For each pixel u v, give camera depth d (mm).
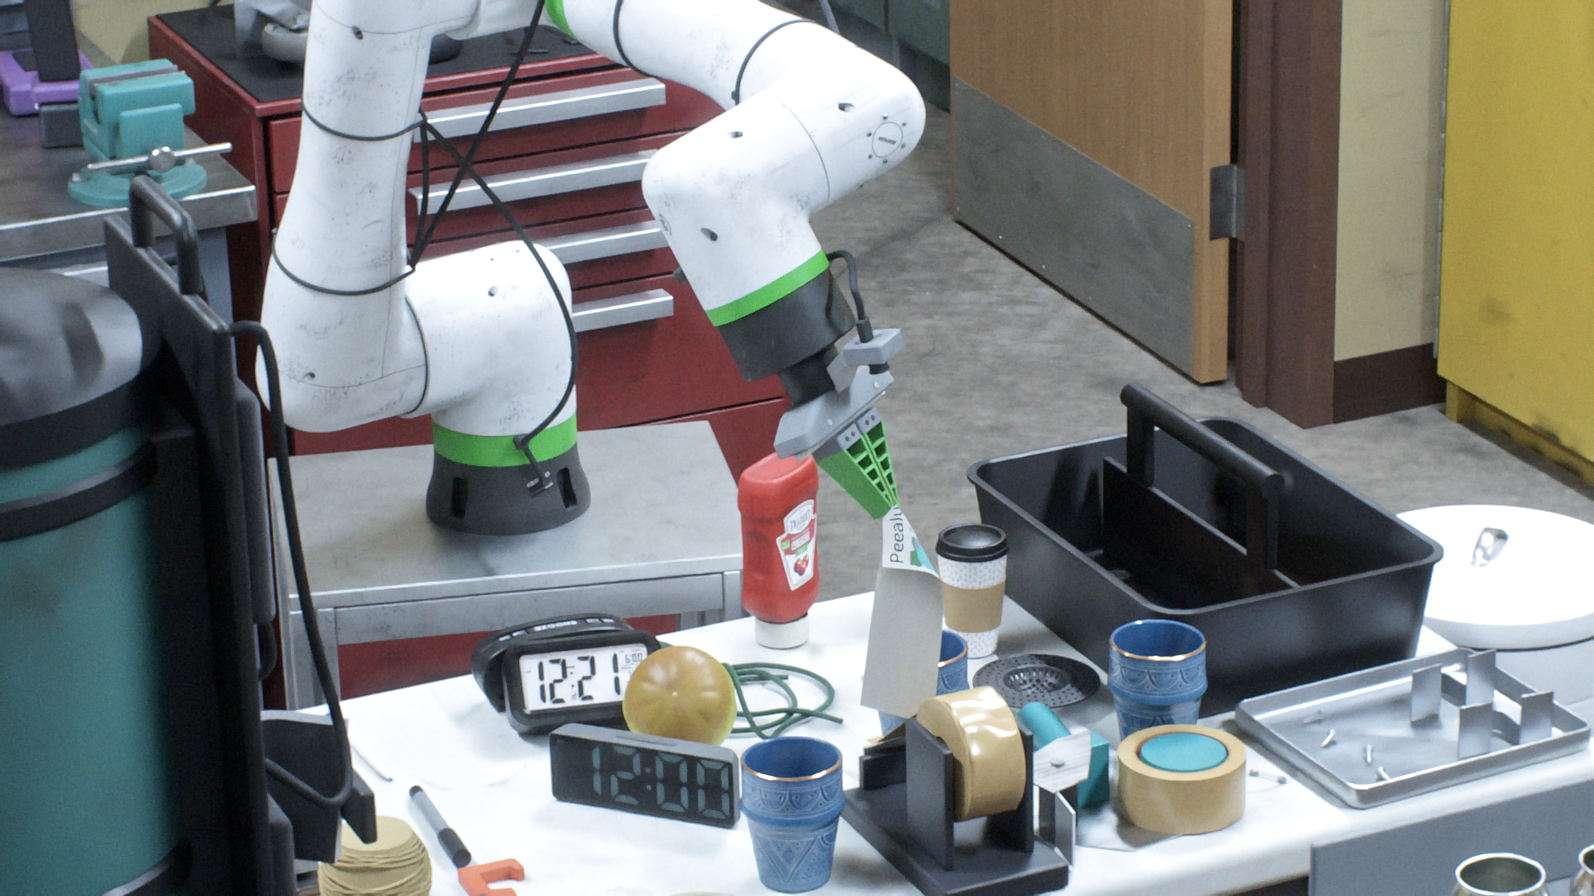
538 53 4917
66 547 2387
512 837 3315
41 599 2386
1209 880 3261
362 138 3505
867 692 3323
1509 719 3426
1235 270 6797
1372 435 6091
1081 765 3286
